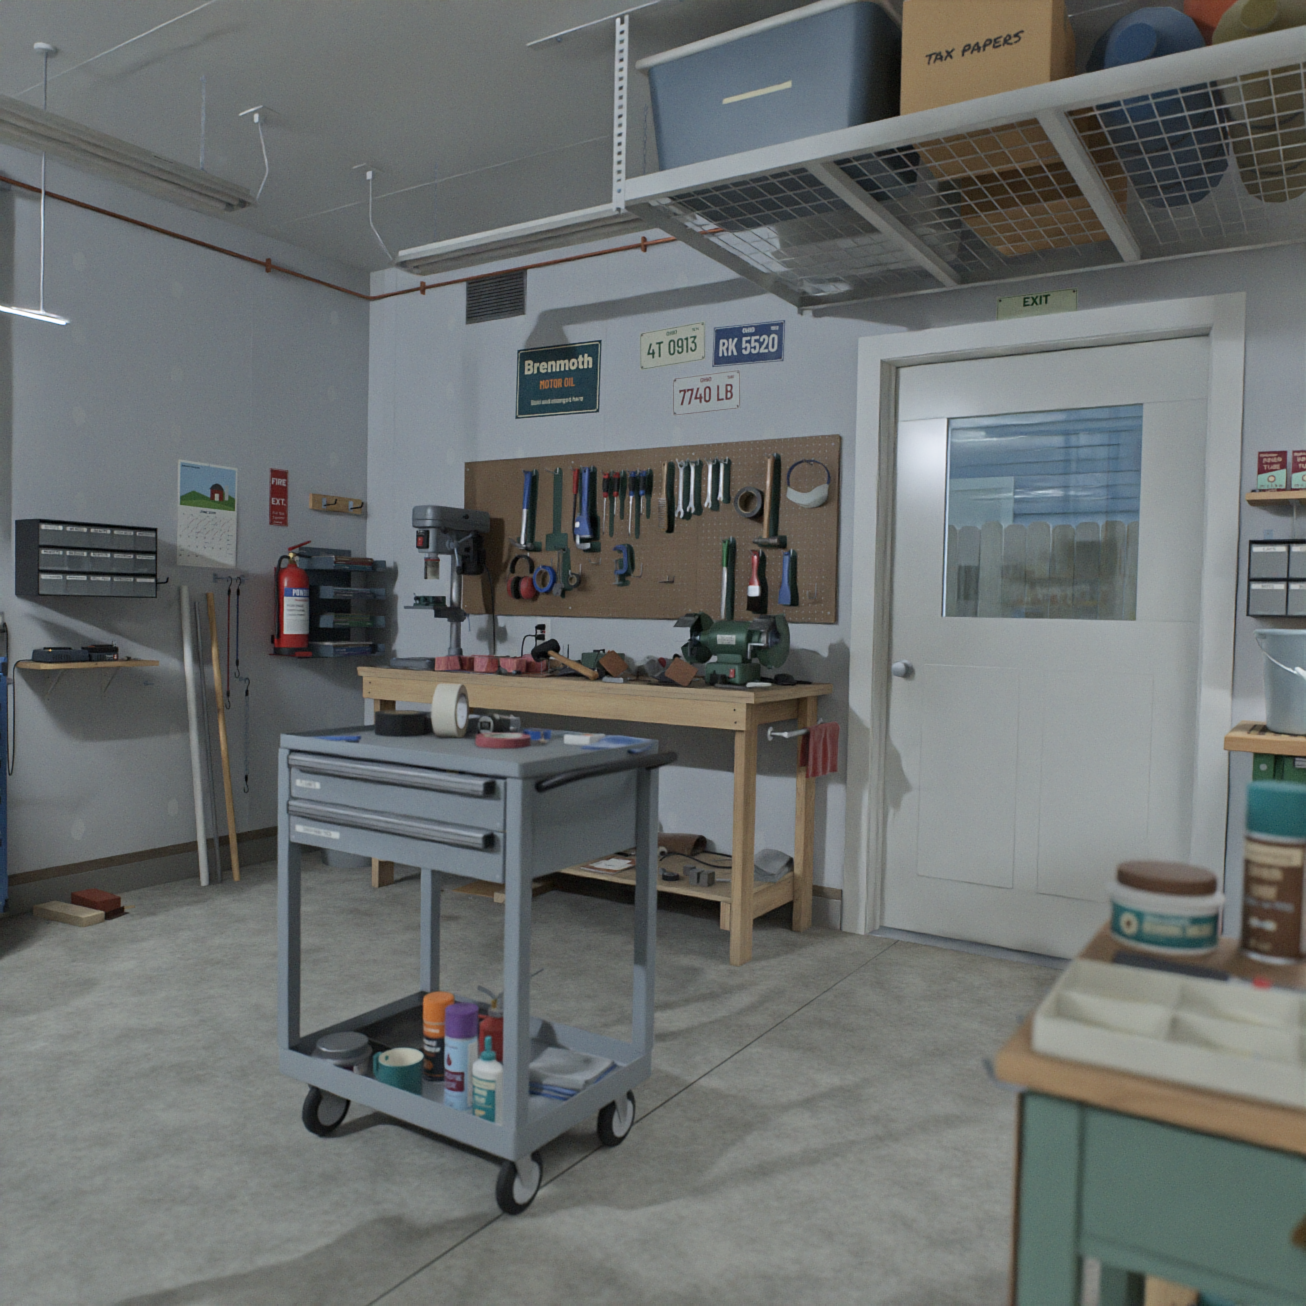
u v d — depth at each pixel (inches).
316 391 196.44
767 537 158.20
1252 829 44.37
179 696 175.60
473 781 77.10
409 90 132.40
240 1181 84.53
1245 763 128.35
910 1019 122.12
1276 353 125.69
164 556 172.42
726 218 125.11
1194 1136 31.92
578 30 117.47
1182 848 135.70
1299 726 108.46
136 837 170.11
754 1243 77.78
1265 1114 30.25
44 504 156.06
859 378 153.02
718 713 138.27
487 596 190.38
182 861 176.40
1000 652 147.48
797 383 158.77
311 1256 74.93
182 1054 108.19
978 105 94.77
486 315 190.06
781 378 160.14
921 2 99.43
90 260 160.23
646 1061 91.26
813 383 157.41
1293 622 125.41
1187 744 135.18
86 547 155.23
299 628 187.12
